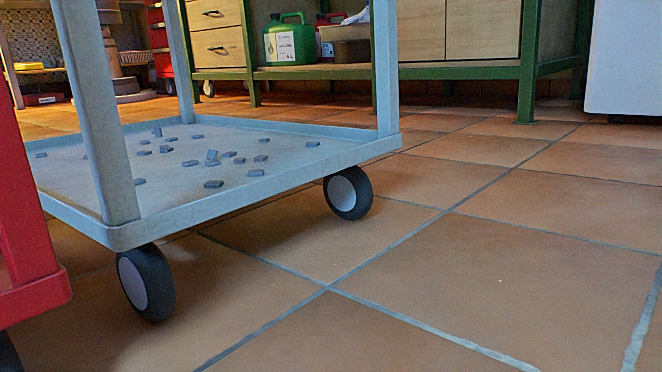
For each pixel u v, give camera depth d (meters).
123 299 0.547
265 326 0.477
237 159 0.656
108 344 0.462
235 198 0.466
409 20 1.617
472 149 1.151
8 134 0.272
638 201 0.739
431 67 1.622
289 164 0.628
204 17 2.429
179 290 0.559
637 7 1.168
